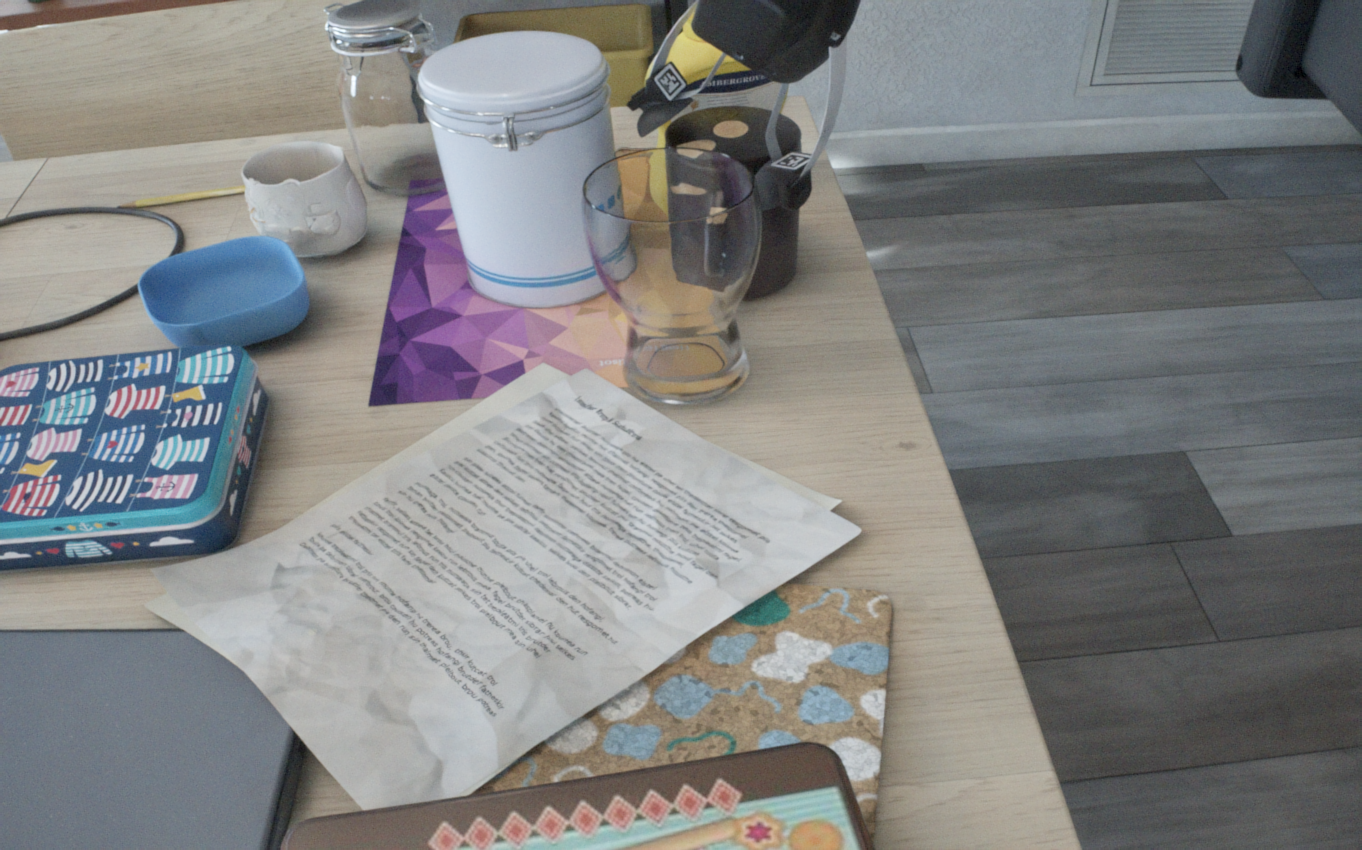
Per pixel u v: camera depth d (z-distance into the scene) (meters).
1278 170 2.206
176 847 0.459
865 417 0.677
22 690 0.523
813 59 0.545
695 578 0.580
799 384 0.702
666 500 0.630
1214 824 1.184
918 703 0.526
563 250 0.735
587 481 0.644
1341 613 1.387
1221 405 1.689
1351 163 2.222
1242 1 2.018
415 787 0.492
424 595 0.576
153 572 0.579
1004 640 0.551
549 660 0.545
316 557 0.603
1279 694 1.304
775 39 0.492
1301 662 1.336
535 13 2.451
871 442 0.660
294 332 0.764
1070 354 1.793
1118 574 1.454
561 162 0.684
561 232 0.724
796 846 0.403
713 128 0.699
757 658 0.545
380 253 0.833
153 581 0.601
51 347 0.765
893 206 2.143
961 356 1.800
